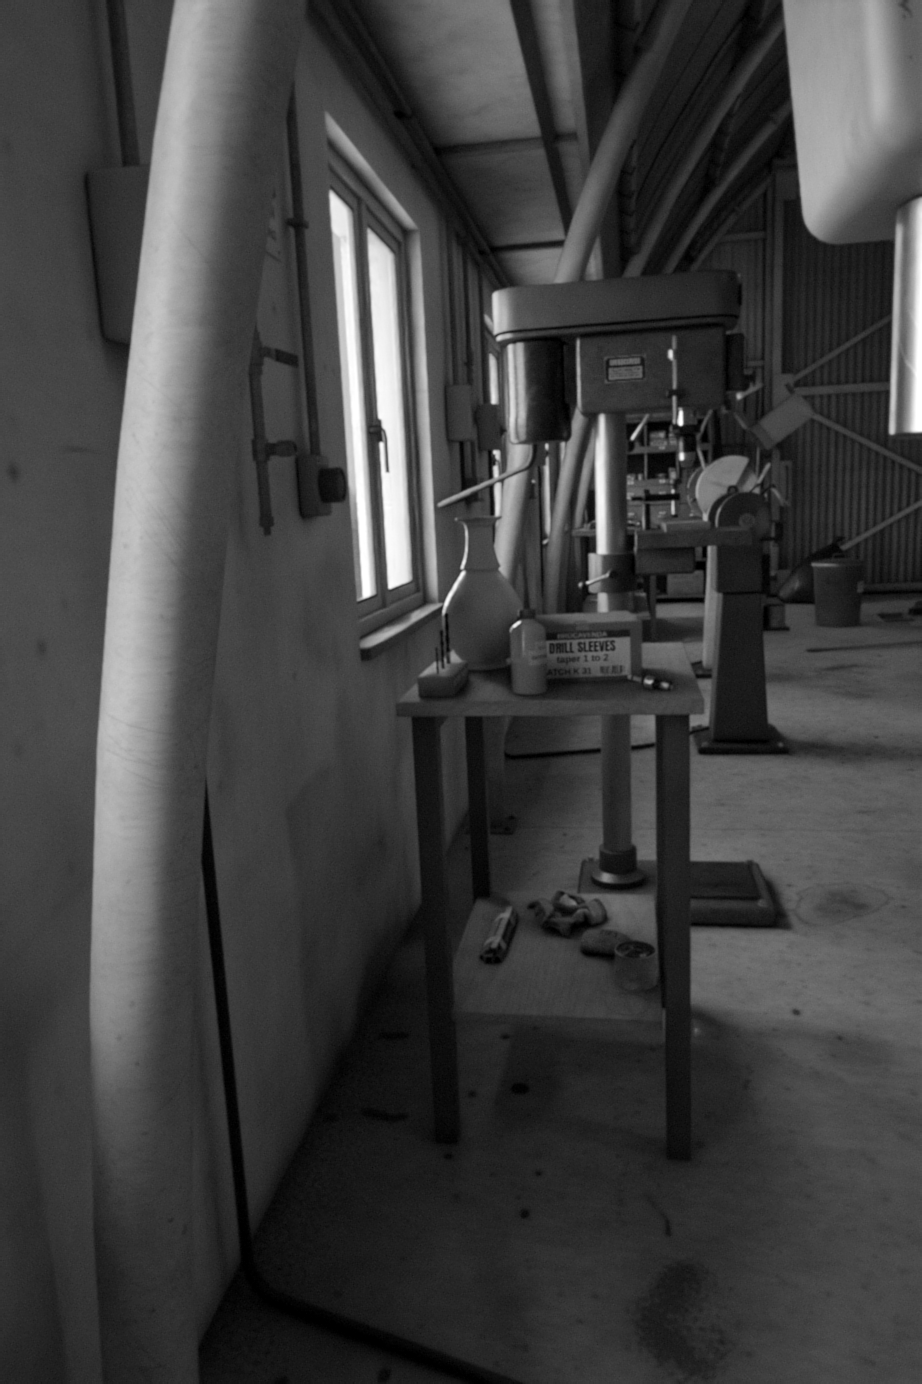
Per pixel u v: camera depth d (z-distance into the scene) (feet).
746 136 24.370
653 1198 5.084
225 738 4.698
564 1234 4.865
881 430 31.136
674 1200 5.063
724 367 7.665
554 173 10.177
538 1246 4.795
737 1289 4.481
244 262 2.316
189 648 2.498
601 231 13.637
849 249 30.323
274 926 5.305
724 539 7.677
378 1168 5.415
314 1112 5.921
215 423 2.380
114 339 3.642
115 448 3.725
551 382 7.920
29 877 3.155
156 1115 2.761
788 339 31.079
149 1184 2.793
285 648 5.537
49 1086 3.246
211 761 4.538
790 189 30.076
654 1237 4.818
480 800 6.892
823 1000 6.957
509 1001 5.537
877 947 7.711
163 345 2.299
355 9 6.904
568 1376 4.079
